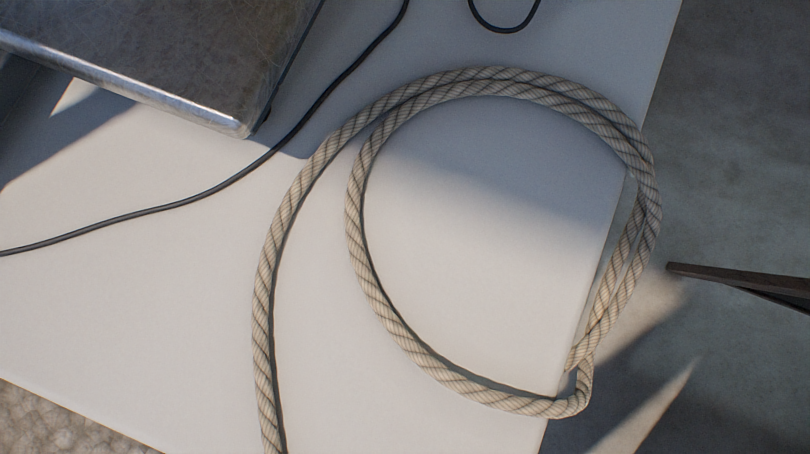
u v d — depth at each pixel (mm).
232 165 376
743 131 1183
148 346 343
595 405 1035
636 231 405
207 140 381
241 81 297
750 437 1017
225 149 379
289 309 349
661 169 1161
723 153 1170
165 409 333
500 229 362
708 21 1257
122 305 350
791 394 1037
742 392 1039
